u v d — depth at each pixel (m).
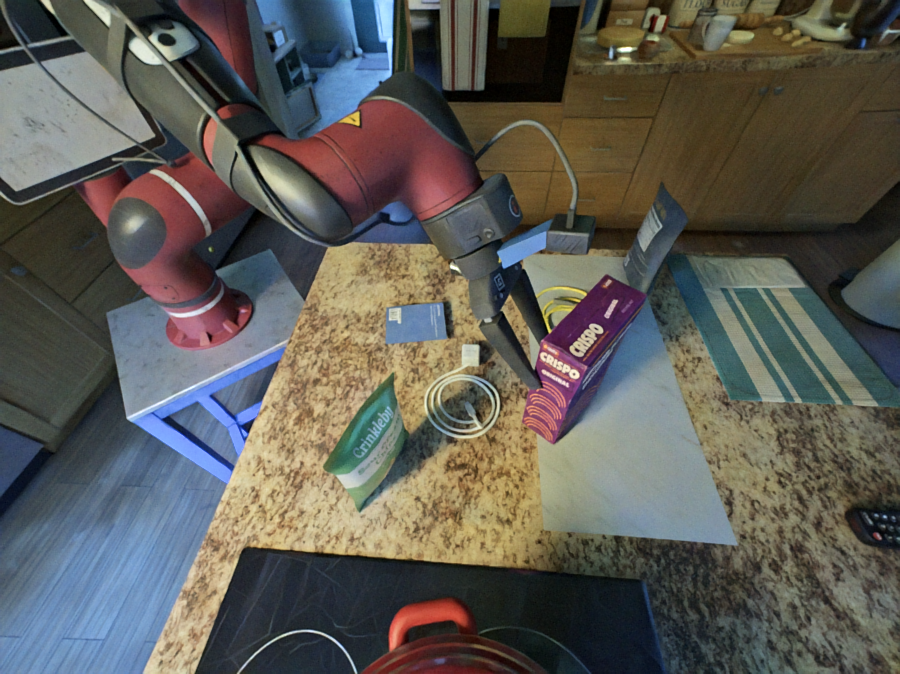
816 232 2.371
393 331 0.728
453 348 0.717
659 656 0.431
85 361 1.612
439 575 0.483
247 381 1.776
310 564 0.494
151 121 0.693
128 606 1.245
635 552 0.499
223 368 0.880
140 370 0.881
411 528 0.523
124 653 1.174
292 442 0.606
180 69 0.312
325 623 0.455
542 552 0.501
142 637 1.194
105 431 1.632
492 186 0.372
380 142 0.331
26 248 1.395
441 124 0.353
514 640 0.441
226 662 0.437
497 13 1.607
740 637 0.445
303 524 0.529
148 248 0.686
